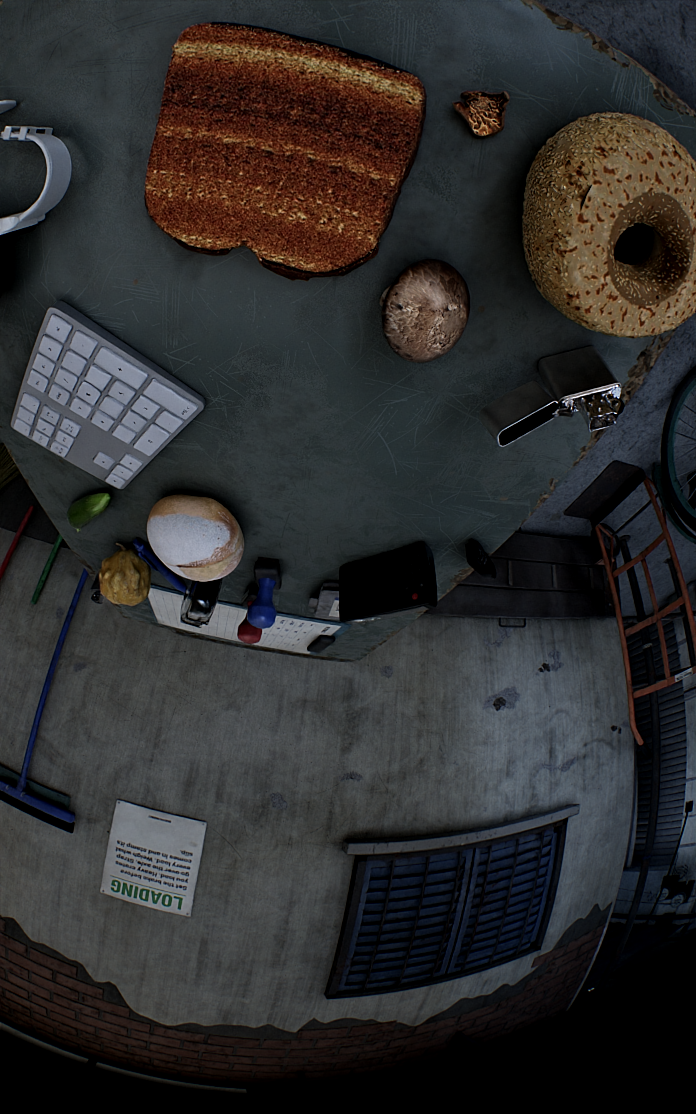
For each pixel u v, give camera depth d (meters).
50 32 0.080
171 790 0.951
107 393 0.249
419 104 0.101
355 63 0.093
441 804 0.953
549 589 1.467
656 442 1.098
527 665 1.301
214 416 0.264
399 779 1.025
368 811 0.948
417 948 0.517
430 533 0.337
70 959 0.362
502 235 0.145
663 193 0.074
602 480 1.308
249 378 0.235
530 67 0.079
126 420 0.266
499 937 0.470
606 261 0.105
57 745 0.973
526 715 1.160
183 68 0.098
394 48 0.091
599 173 0.081
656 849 0.918
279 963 0.510
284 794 0.983
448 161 0.125
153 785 0.952
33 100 0.109
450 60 0.089
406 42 0.087
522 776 0.992
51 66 0.096
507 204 0.133
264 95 0.107
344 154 0.123
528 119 0.099
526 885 0.640
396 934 0.581
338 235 0.150
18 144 0.127
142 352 0.229
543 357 0.188
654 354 0.163
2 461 1.607
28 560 1.399
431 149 0.123
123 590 0.415
